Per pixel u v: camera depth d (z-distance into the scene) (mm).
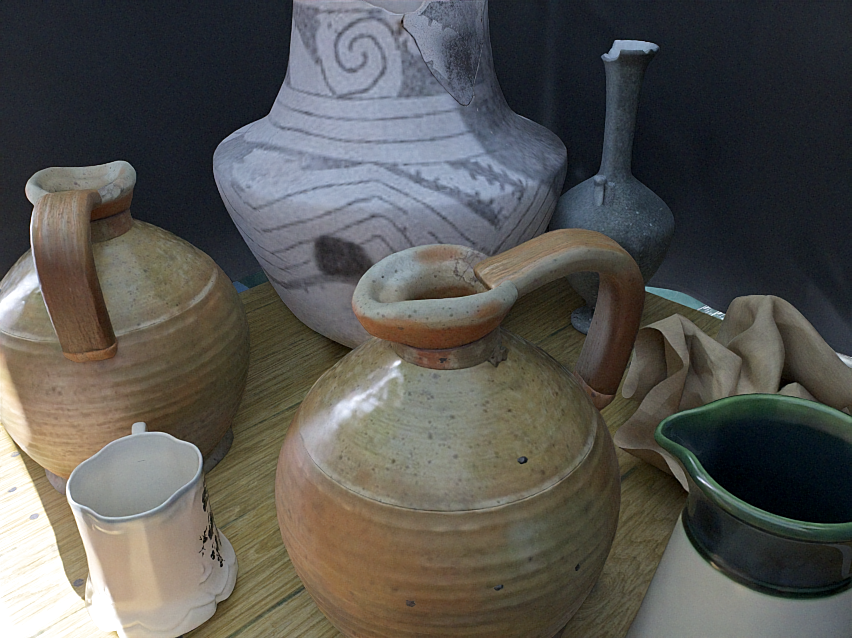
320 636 443
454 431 350
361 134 551
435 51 547
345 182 538
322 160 553
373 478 350
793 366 564
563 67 783
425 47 544
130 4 650
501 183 550
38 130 627
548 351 698
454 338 352
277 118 594
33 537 512
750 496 397
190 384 501
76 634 445
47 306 434
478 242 556
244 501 540
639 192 657
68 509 535
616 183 656
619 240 641
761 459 382
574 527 359
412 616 352
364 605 358
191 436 523
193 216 764
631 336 395
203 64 718
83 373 470
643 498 535
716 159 706
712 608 346
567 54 775
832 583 325
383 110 548
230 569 455
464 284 388
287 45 767
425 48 544
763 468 384
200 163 750
